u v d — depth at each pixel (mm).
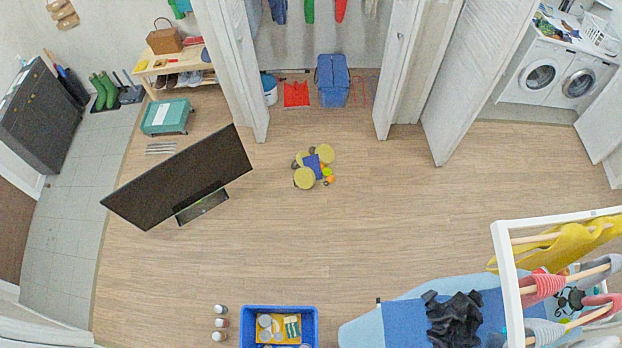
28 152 1778
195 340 1623
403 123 2396
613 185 2017
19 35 1583
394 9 1493
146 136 2399
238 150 1883
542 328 391
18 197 1823
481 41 1351
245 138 2351
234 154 1890
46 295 1672
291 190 2123
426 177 2154
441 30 1567
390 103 1905
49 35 1918
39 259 1818
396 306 932
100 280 1781
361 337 890
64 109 2221
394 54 1651
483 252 1861
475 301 897
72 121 2364
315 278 1824
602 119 1961
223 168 1934
